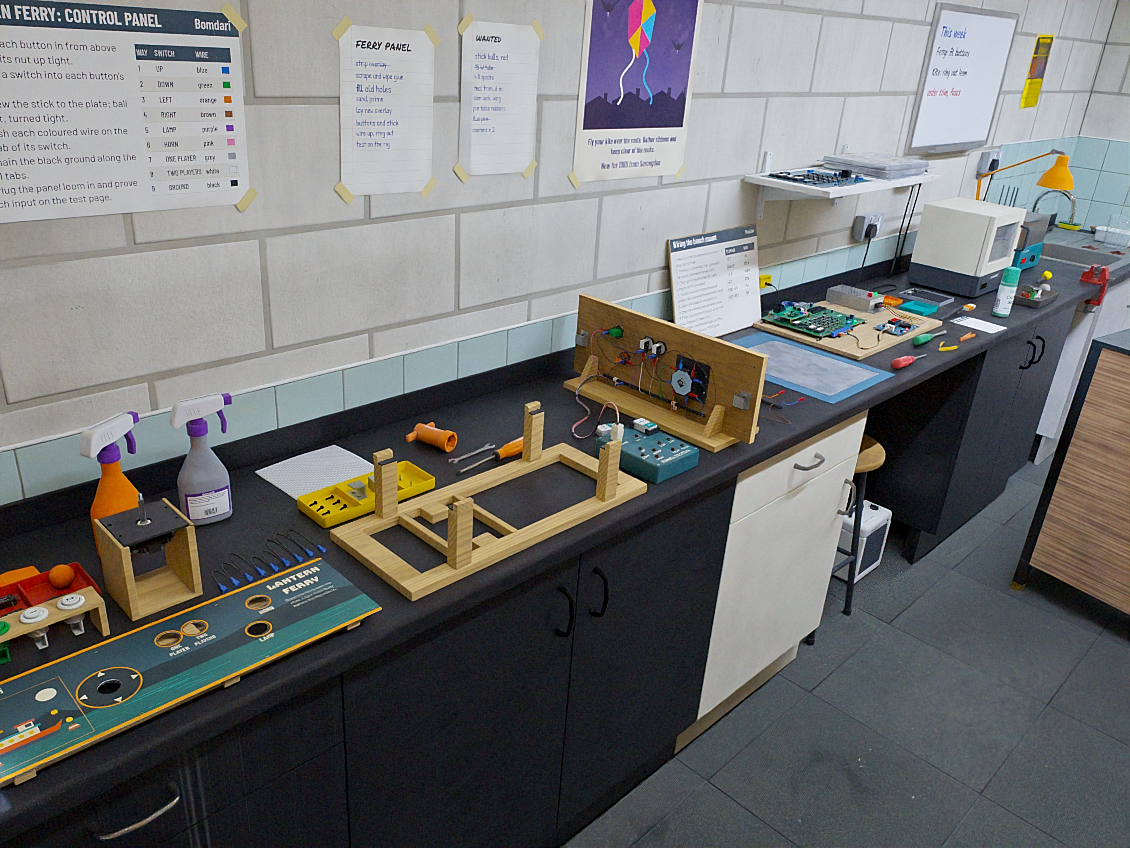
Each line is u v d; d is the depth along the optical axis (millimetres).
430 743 1493
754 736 2418
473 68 1789
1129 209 4493
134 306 1475
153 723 1103
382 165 1716
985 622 2968
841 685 2632
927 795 2268
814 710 2526
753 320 2750
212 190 1499
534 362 2199
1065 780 2346
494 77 1833
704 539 1938
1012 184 4126
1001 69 3589
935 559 3311
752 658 2359
